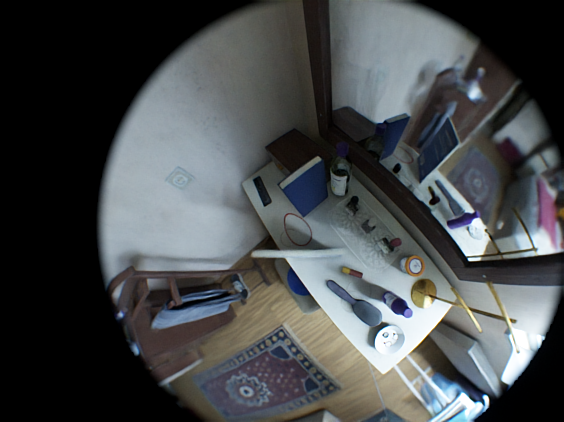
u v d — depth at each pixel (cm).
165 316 26.5
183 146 25.5
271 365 86.2
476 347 32.8
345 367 87.1
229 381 75.7
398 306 28.0
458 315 44.8
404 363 85.1
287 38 19.0
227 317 88.9
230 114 29.8
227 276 111.0
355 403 73.3
